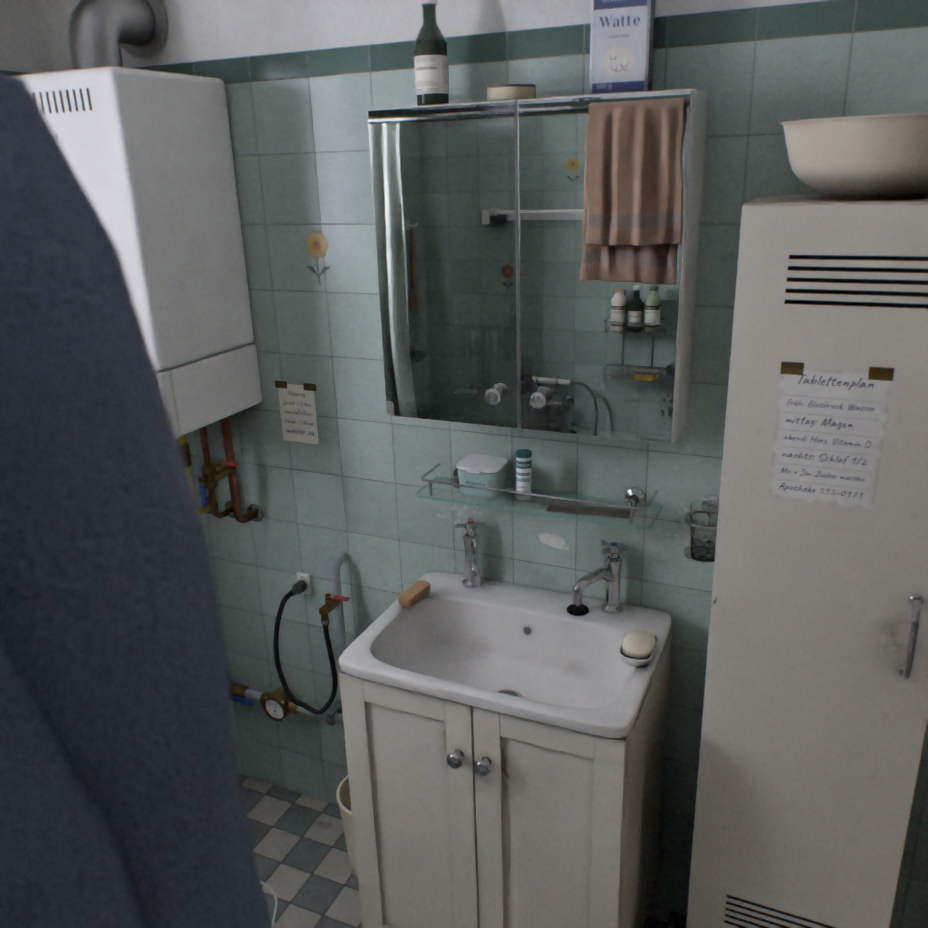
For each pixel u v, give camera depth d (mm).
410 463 1969
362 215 1813
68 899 329
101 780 338
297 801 2477
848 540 1298
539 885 1658
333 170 1807
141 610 334
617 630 1747
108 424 314
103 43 1742
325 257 1884
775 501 1324
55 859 322
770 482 1317
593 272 1485
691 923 1661
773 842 1525
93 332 308
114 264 326
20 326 284
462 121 1493
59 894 326
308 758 2444
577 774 1531
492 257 1552
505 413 1644
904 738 1363
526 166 1473
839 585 1326
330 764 2414
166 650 350
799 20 1378
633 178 1407
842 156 1167
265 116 1832
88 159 1650
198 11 1825
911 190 1189
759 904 1581
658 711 1769
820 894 1520
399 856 1797
